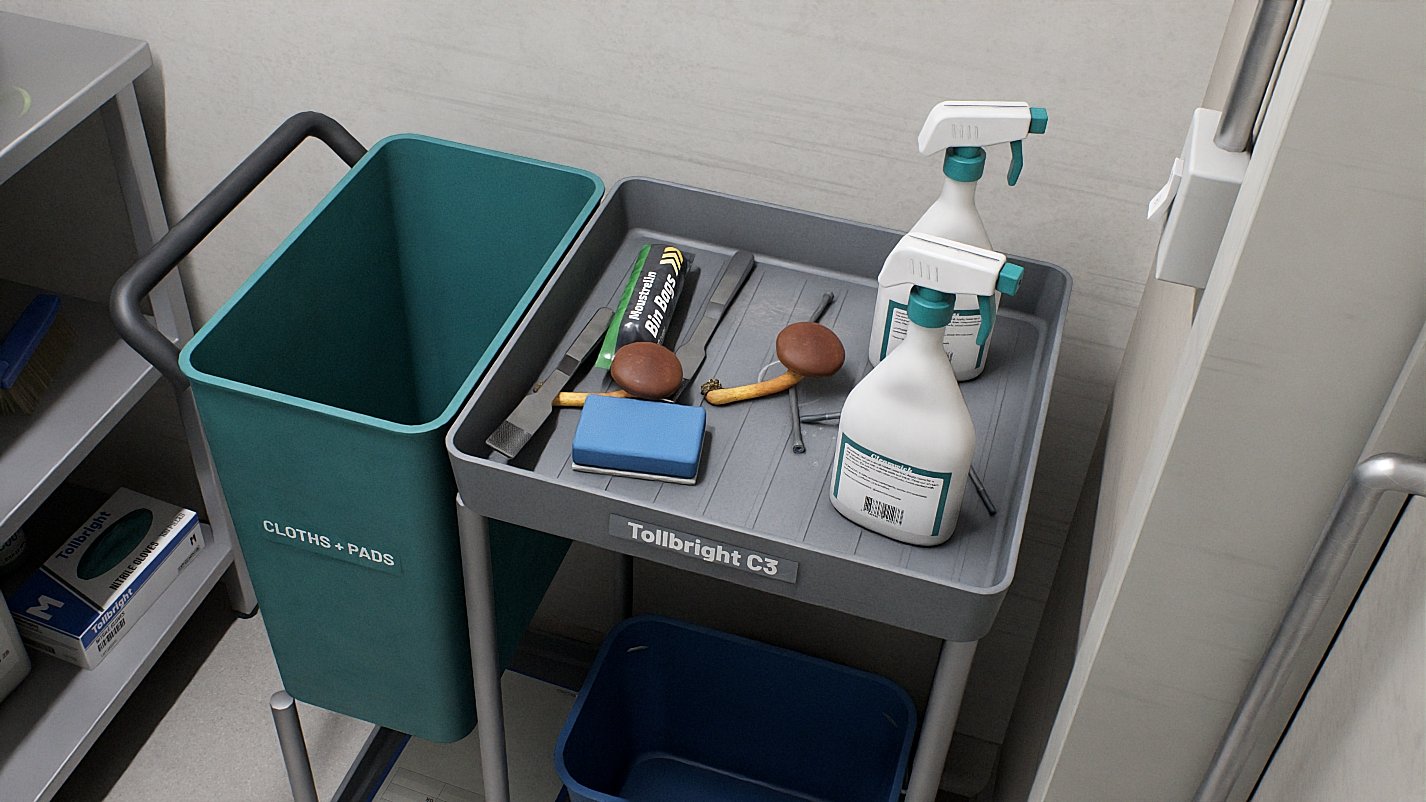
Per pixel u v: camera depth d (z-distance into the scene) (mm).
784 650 1687
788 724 1747
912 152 1386
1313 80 666
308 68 1544
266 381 1323
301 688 1455
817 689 1698
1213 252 863
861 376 1301
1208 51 1236
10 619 1775
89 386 1702
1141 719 976
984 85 1319
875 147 1395
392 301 1542
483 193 1474
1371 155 680
